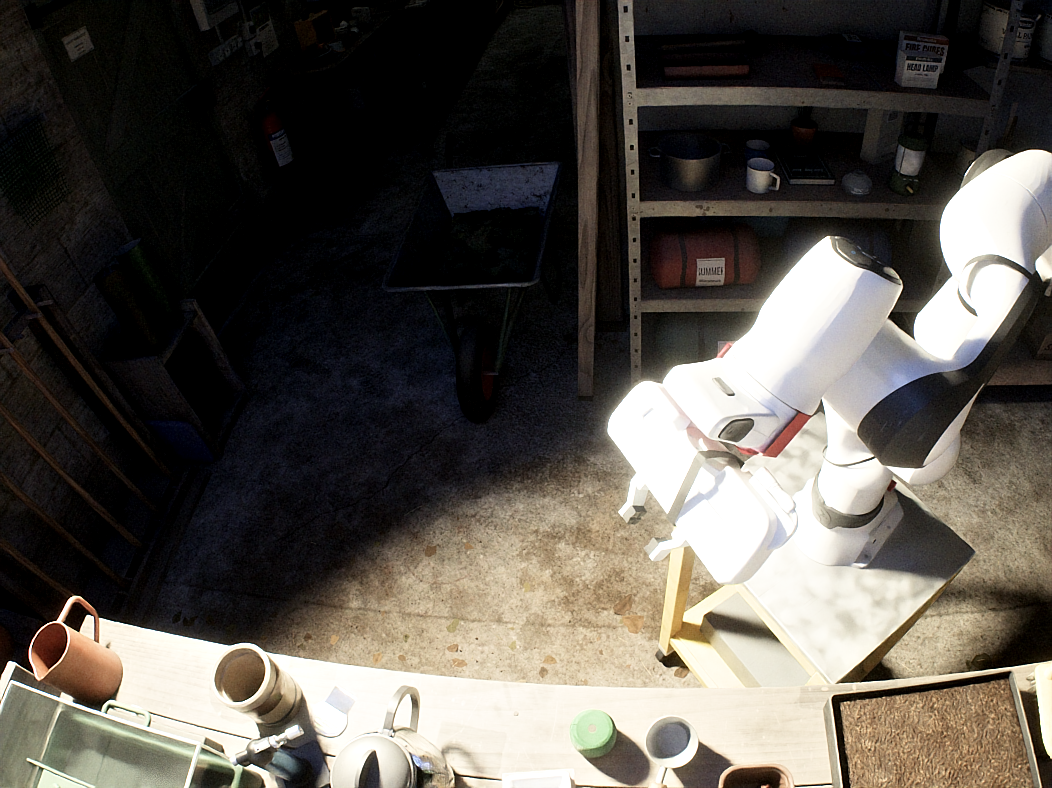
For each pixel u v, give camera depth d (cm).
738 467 54.5
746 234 190.3
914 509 105.5
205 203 283.3
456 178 264.3
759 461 118.0
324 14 338.7
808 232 185.3
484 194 265.3
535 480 218.5
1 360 168.7
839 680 87.1
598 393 243.1
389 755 68.7
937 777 66.5
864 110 191.3
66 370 192.6
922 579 95.9
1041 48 147.9
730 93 148.5
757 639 139.0
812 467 115.3
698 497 52.7
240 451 243.0
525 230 249.6
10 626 140.1
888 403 46.9
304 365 274.7
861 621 93.0
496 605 187.4
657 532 198.6
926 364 46.9
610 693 86.5
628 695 85.9
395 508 216.5
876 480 86.3
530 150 395.4
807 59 159.8
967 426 209.0
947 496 190.8
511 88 482.0
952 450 71.4
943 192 166.6
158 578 199.8
